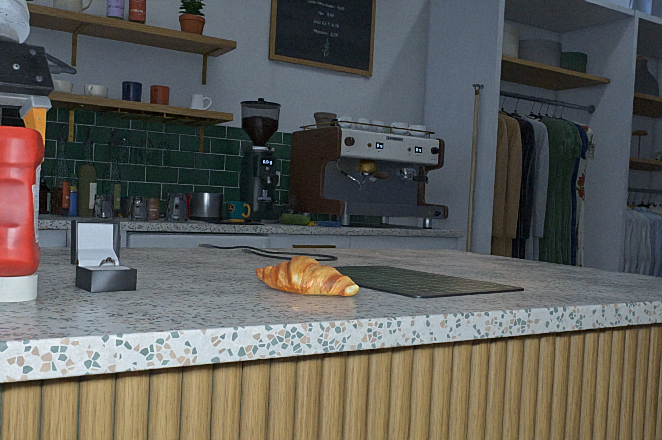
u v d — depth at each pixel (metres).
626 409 1.100
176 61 3.015
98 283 0.705
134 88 2.764
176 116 2.867
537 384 0.983
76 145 2.801
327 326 0.603
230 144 3.165
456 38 3.552
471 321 0.697
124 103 2.668
